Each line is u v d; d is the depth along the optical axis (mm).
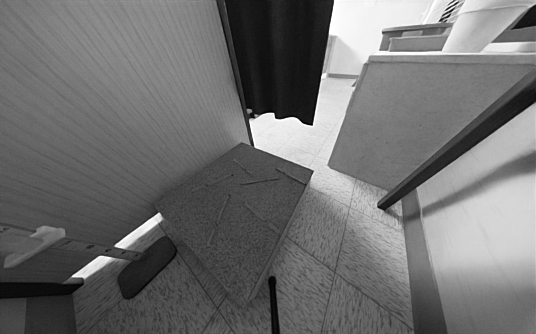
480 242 297
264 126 1310
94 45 298
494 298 244
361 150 633
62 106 292
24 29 235
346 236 526
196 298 403
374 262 459
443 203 426
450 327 285
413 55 368
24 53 242
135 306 393
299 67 482
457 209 376
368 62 443
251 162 632
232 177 559
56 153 307
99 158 366
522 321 206
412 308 374
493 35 319
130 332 356
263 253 347
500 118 271
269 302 393
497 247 268
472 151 404
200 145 612
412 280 413
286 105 584
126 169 423
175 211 445
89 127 333
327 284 420
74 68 288
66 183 335
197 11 428
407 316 364
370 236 523
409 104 437
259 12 434
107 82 331
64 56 274
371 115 520
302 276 436
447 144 358
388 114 487
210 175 572
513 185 283
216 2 463
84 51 291
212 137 651
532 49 307
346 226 555
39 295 360
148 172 477
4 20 220
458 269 315
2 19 219
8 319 298
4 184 270
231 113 696
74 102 303
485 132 293
